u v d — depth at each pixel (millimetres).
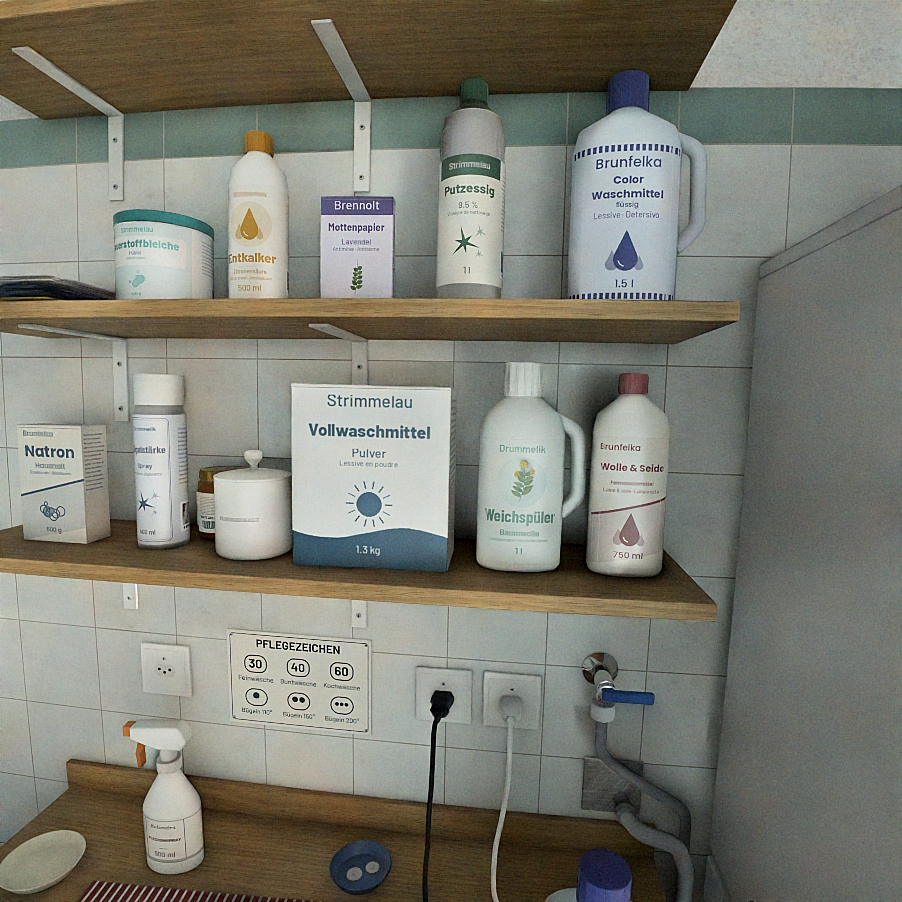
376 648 833
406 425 625
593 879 468
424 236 763
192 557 670
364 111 750
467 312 552
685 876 749
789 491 591
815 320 547
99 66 671
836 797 475
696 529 763
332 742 858
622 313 535
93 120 798
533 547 639
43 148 811
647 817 814
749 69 697
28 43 620
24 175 819
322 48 637
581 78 687
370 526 640
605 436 625
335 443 633
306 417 633
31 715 917
